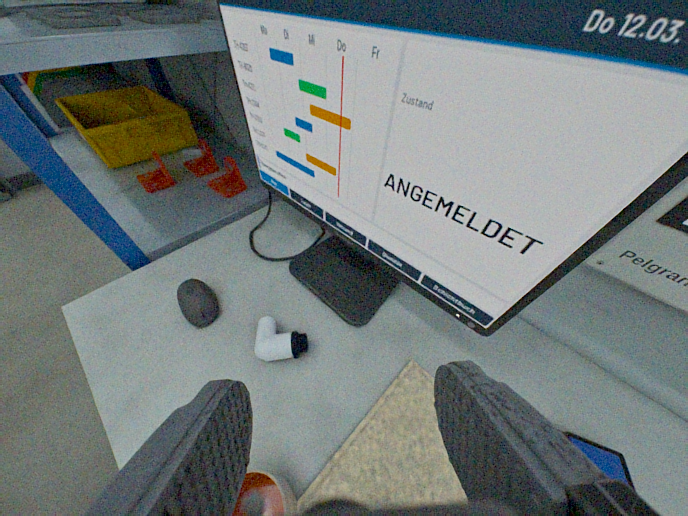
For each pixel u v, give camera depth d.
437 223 0.279
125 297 0.475
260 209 0.674
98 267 1.629
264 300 0.480
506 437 0.055
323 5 0.236
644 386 0.389
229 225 0.625
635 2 0.124
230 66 0.690
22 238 1.782
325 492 0.300
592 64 0.145
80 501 0.912
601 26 0.135
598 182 0.170
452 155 0.227
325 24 0.245
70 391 1.146
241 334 0.432
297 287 0.503
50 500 0.910
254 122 0.431
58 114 0.950
